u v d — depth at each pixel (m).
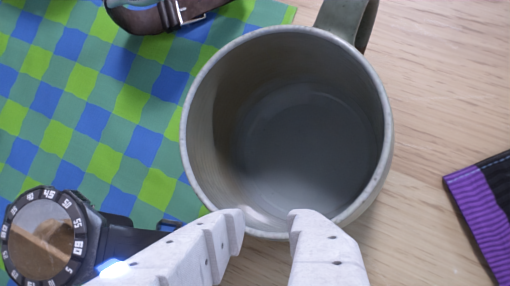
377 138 0.213
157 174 0.263
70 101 0.287
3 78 0.305
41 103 0.294
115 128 0.275
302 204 0.232
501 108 0.218
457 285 0.213
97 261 0.195
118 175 0.270
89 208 0.195
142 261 0.086
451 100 0.225
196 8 0.265
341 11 0.164
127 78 0.278
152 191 0.262
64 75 0.292
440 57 0.229
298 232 0.092
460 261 0.214
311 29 0.164
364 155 0.227
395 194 0.226
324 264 0.077
